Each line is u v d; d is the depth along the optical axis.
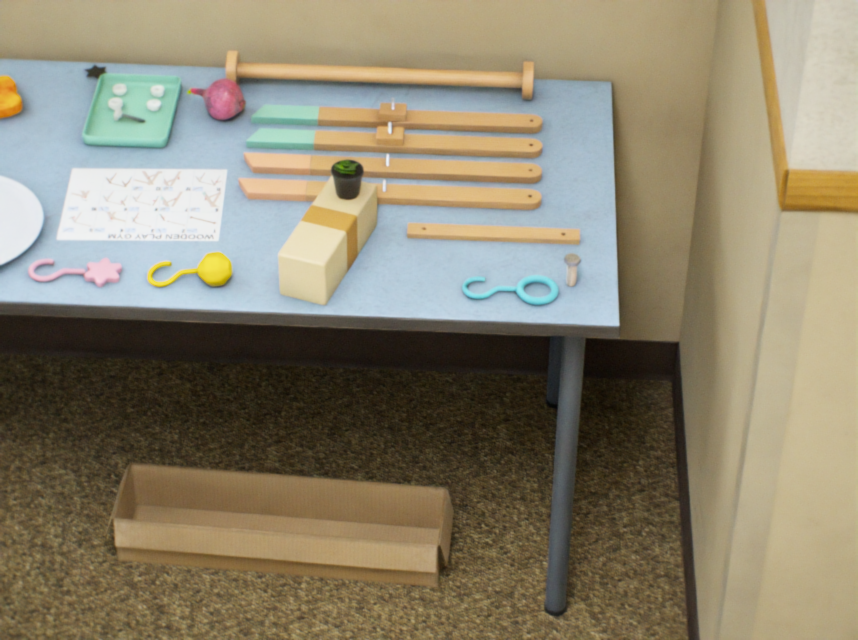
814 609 3.251
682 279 4.120
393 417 4.187
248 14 3.777
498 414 4.198
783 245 2.796
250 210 3.489
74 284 3.331
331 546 3.780
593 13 3.740
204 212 3.482
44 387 4.245
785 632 3.288
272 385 4.257
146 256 3.389
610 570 3.871
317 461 4.086
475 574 3.858
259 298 3.309
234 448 4.112
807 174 2.716
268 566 3.841
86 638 3.728
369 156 3.613
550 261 3.392
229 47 3.824
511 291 3.330
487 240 3.430
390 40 3.797
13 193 3.498
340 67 3.744
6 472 4.053
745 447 3.048
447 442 4.132
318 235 3.299
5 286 3.325
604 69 3.815
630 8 3.730
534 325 3.275
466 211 3.494
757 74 3.098
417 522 3.936
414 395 4.239
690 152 3.924
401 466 4.078
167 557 3.853
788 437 3.022
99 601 3.797
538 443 4.133
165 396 4.228
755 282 3.021
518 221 3.474
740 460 3.103
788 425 3.007
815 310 2.868
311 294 3.289
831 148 2.695
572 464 3.540
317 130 3.672
